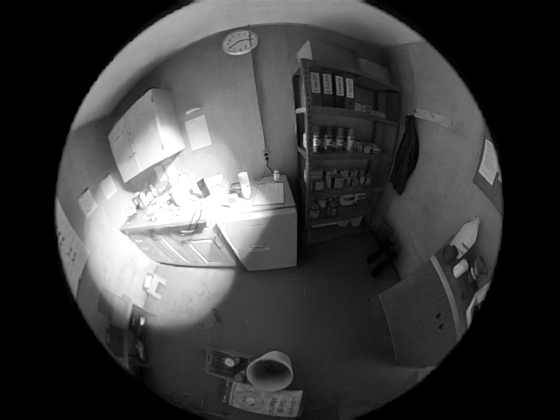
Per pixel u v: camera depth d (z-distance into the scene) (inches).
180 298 39.38
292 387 11.78
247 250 40.19
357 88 27.16
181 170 42.57
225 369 17.03
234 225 32.23
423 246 25.19
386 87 19.03
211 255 43.19
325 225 54.23
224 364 18.74
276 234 35.92
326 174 45.34
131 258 33.13
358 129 38.34
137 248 39.34
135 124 16.81
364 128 37.83
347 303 36.05
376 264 45.53
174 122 27.90
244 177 32.40
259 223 32.50
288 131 39.12
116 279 18.46
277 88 28.93
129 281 26.41
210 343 25.49
